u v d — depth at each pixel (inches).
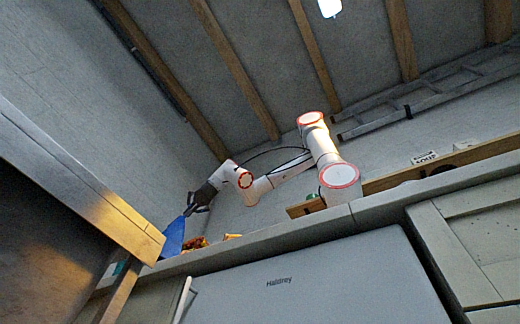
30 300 16.21
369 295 16.41
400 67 75.79
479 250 15.04
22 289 16.07
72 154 44.59
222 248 24.94
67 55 51.39
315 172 65.59
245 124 90.70
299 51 75.46
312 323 16.79
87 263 20.05
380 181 43.29
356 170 27.91
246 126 91.16
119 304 19.96
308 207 47.84
